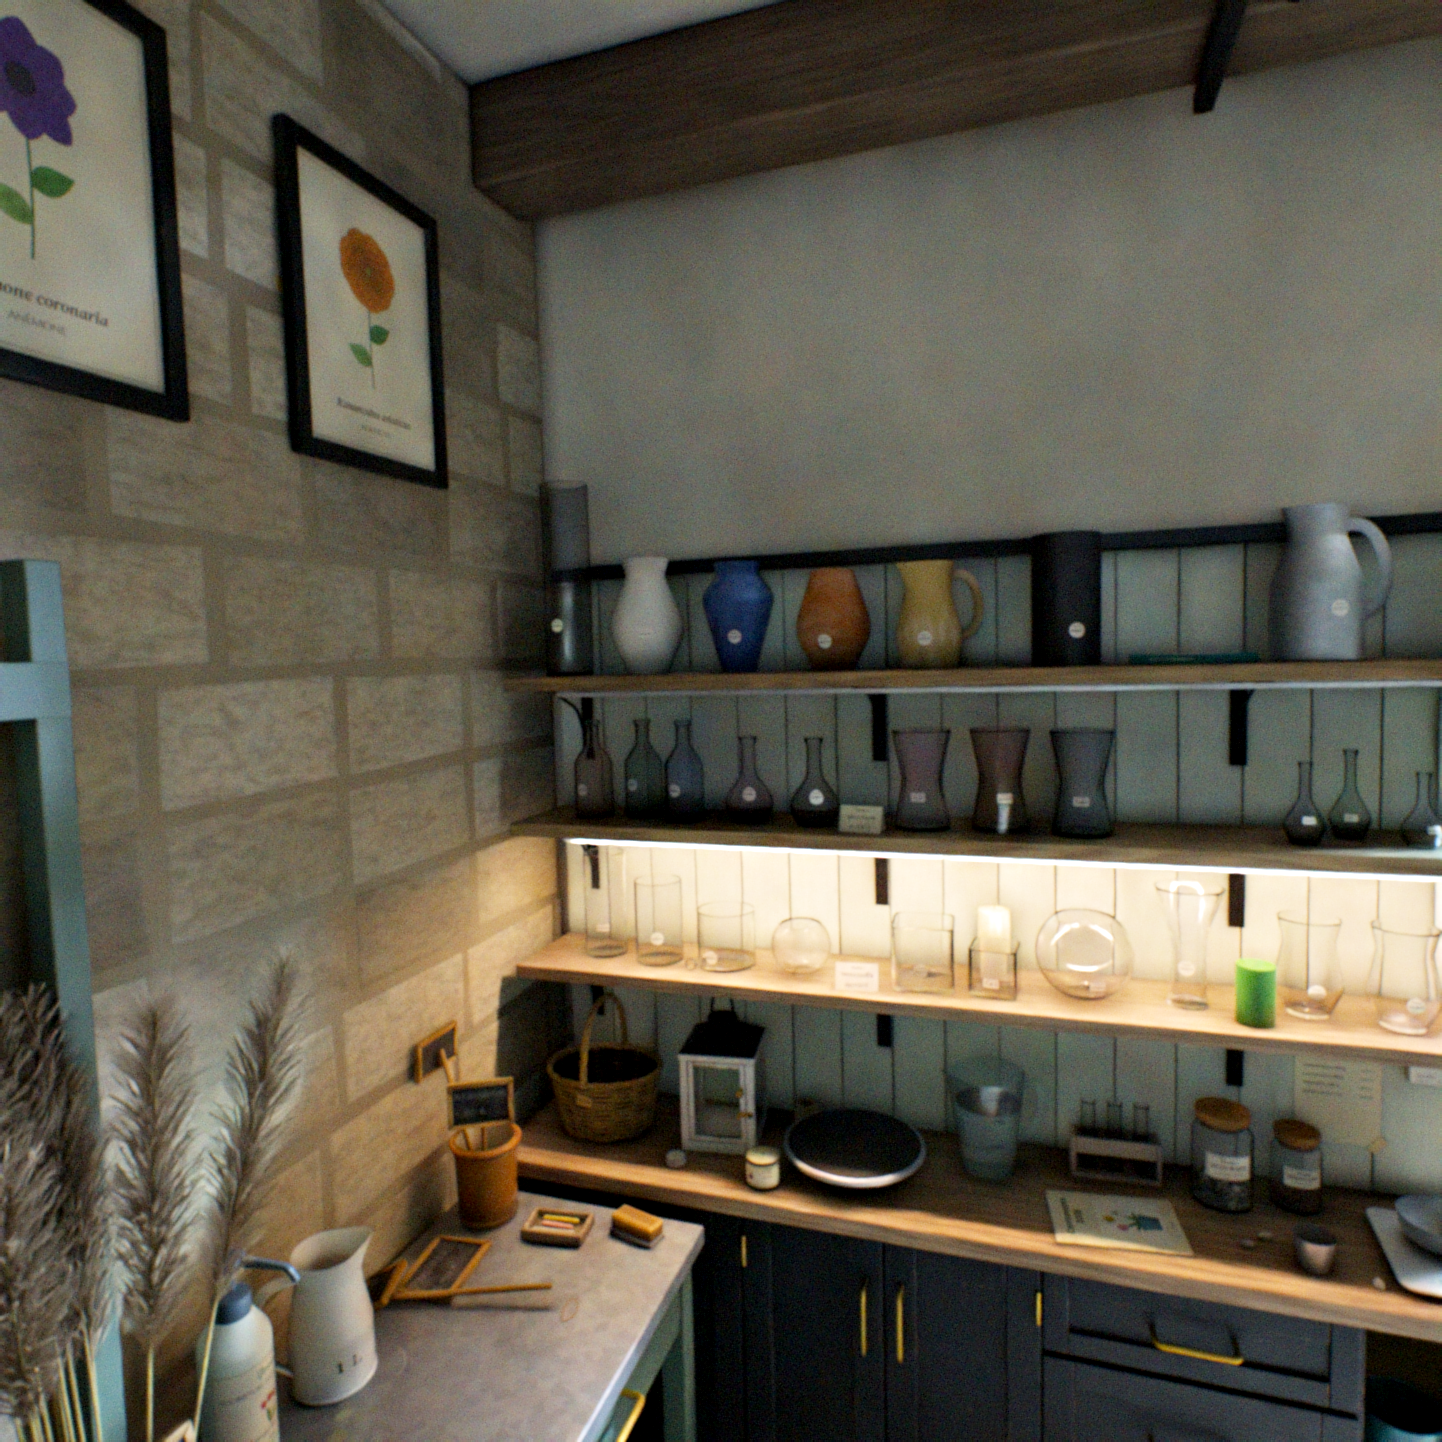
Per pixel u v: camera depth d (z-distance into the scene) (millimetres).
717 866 2038
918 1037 1919
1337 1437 1423
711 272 1984
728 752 2010
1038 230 1767
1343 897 1650
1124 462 1748
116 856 1148
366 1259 1567
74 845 1031
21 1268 760
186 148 1245
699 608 2008
